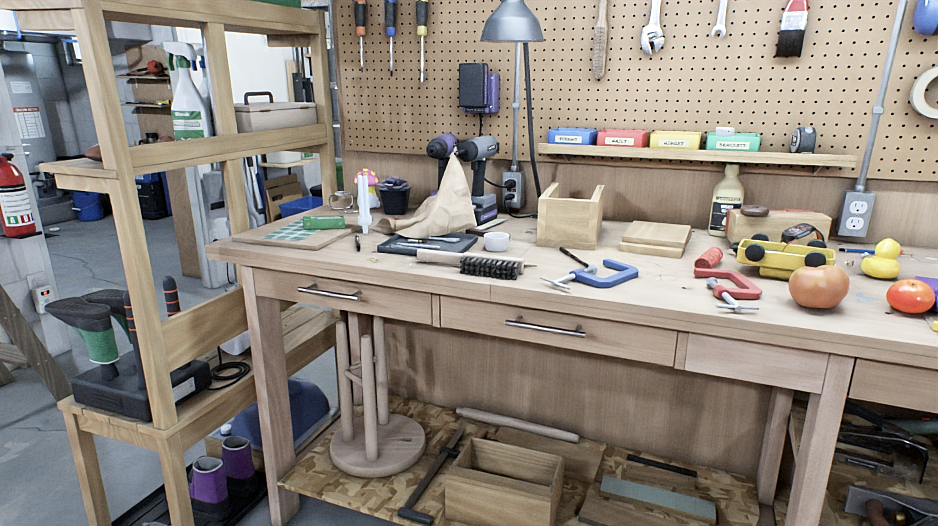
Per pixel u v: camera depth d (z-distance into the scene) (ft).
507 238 4.556
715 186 4.939
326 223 5.032
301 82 13.522
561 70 5.253
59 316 4.993
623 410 6.094
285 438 5.708
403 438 6.147
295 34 6.130
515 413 6.607
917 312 3.356
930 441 4.801
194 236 12.522
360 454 5.894
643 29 4.839
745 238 4.559
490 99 5.420
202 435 5.190
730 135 4.647
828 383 3.520
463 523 5.147
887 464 4.399
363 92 6.054
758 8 4.579
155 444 4.953
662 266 4.238
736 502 5.425
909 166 4.519
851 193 4.642
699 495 5.506
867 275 4.058
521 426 6.395
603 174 5.466
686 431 5.902
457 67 5.603
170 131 18.219
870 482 4.317
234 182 5.169
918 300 3.315
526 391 6.469
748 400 5.578
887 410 5.157
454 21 5.487
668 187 5.285
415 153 6.034
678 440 5.962
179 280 12.720
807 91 4.616
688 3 4.741
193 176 11.526
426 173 6.151
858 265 4.265
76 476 6.625
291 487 5.610
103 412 5.073
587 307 3.672
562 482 5.388
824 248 3.977
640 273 4.089
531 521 4.900
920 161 4.486
